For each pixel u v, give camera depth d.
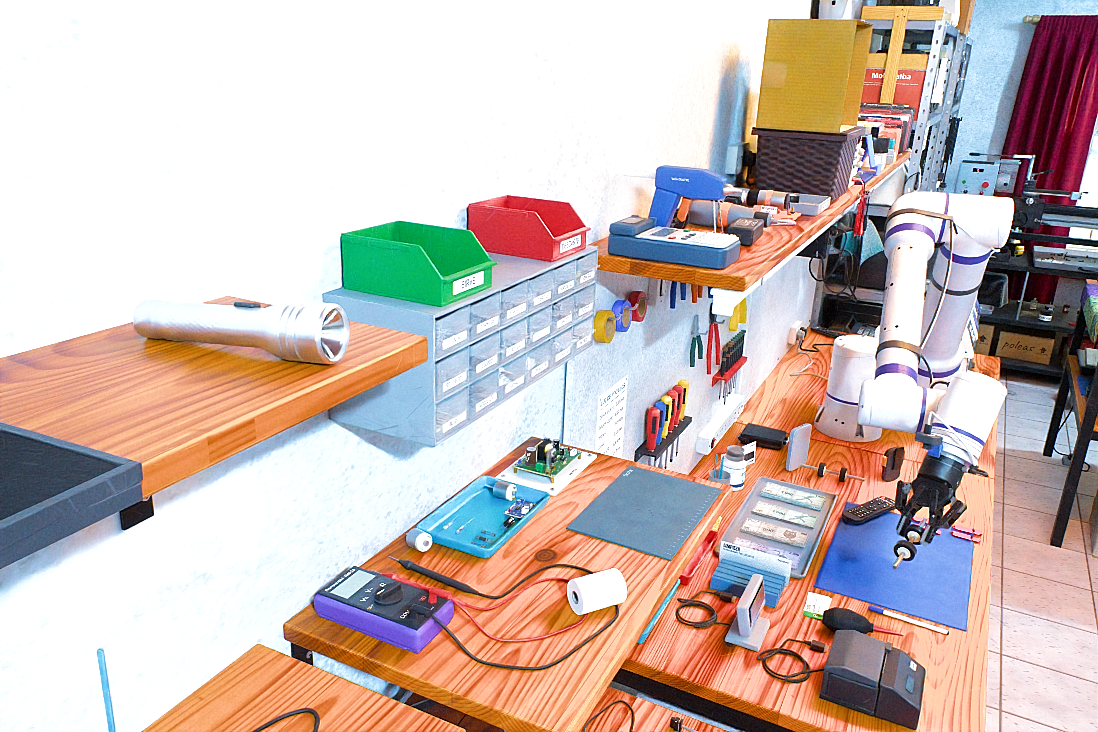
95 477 0.414
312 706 0.834
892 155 2.939
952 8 3.758
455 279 0.876
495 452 1.334
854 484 2.349
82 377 0.586
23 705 0.688
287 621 0.954
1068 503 3.539
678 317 2.002
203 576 0.831
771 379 3.103
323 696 0.847
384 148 0.955
